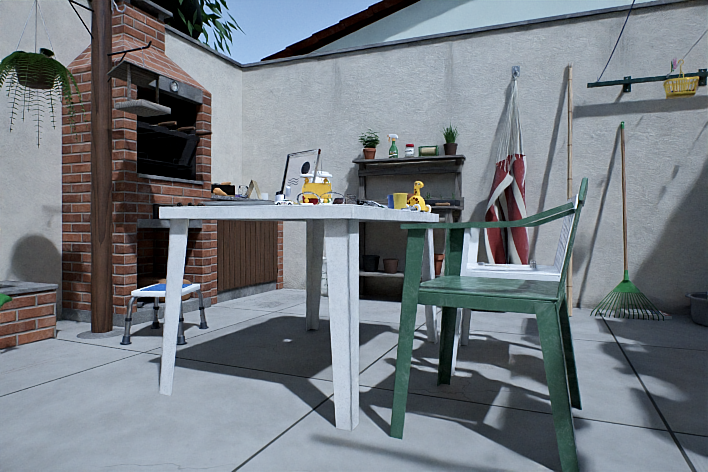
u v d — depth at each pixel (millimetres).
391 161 4096
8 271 2750
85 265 2966
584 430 1440
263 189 4741
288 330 2795
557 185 3670
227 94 4615
